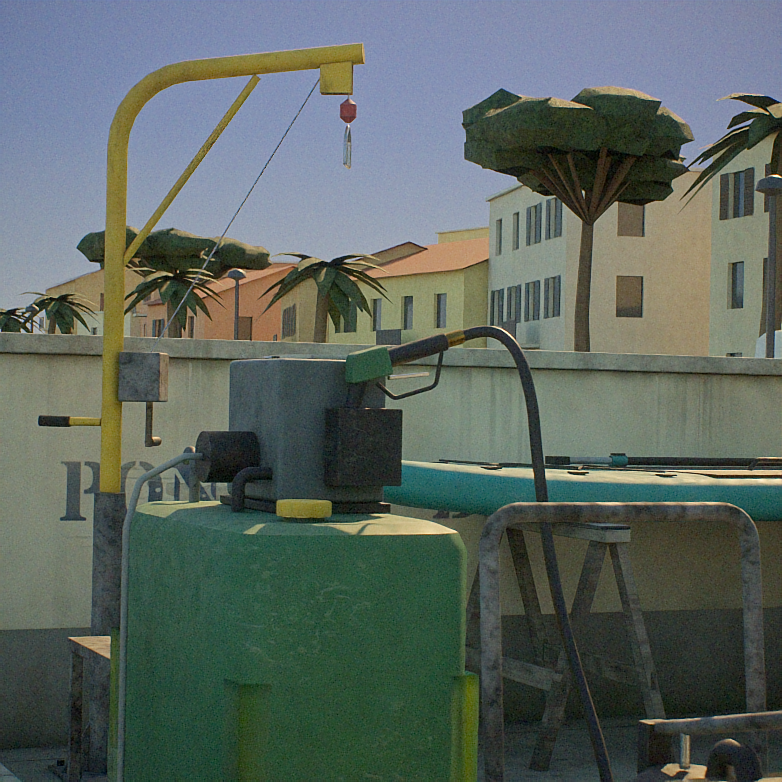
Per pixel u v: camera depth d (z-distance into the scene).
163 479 5.898
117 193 5.326
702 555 6.690
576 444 6.486
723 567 6.725
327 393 3.916
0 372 5.694
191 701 3.656
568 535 5.777
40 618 5.744
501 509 2.673
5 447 5.701
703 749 5.938
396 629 3.532
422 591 3.553
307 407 3.898
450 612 3.583
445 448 6.287
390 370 3.898
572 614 5.611
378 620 3.517
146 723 3.935
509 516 2.668
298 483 3.890
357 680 3.500
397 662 3.533
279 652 3.444
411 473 5.555
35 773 5.345
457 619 3.606
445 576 3.577
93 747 5.307
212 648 3.552
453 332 3.973
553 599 3.813
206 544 3.600
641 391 6.589
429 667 3.560
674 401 6.642
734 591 6.744
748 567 2.826
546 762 5.537
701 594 6.689
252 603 3.453
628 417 6.568
